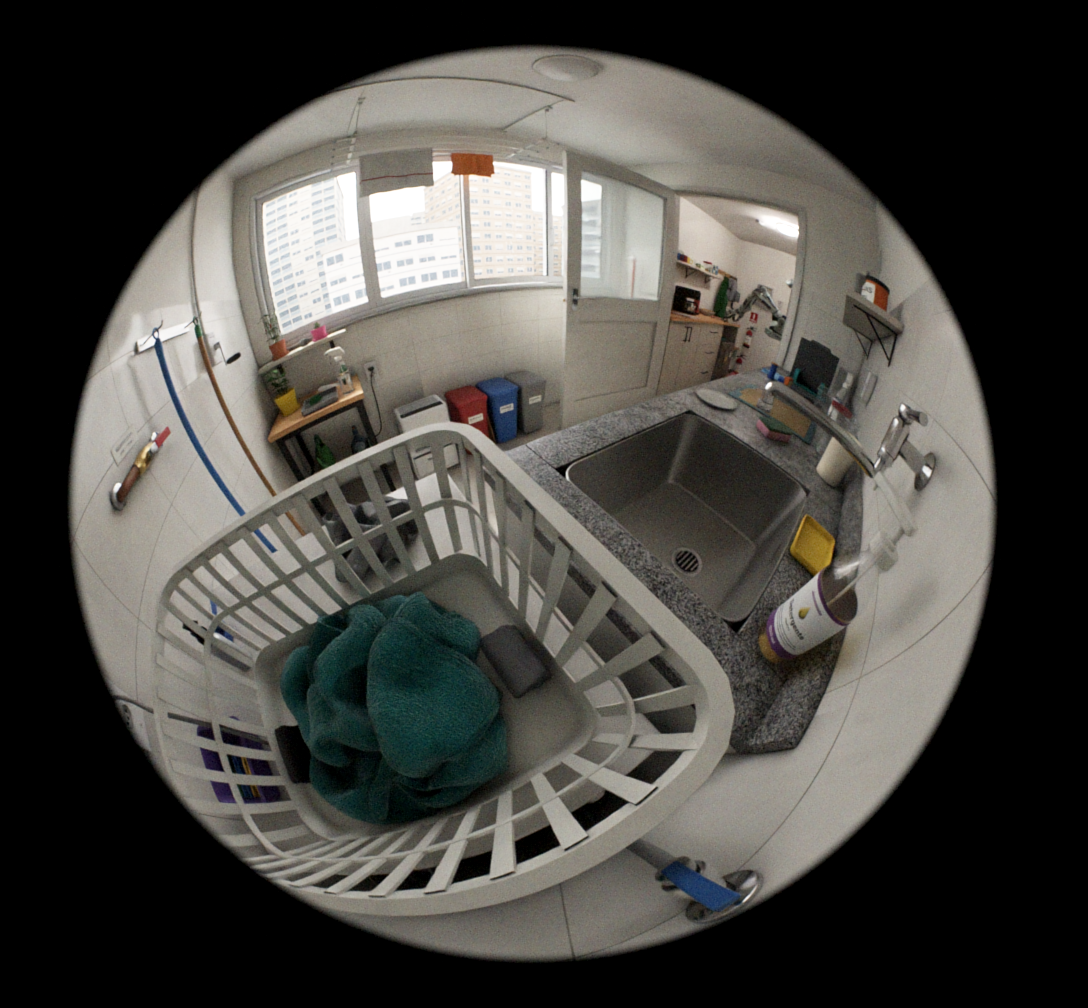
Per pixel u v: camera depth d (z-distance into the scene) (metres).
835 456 0.407
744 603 0.335
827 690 0.131
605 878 0.084
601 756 0.208
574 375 1.879
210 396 0.490
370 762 0.164
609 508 0.659
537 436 2.135
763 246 1.995
